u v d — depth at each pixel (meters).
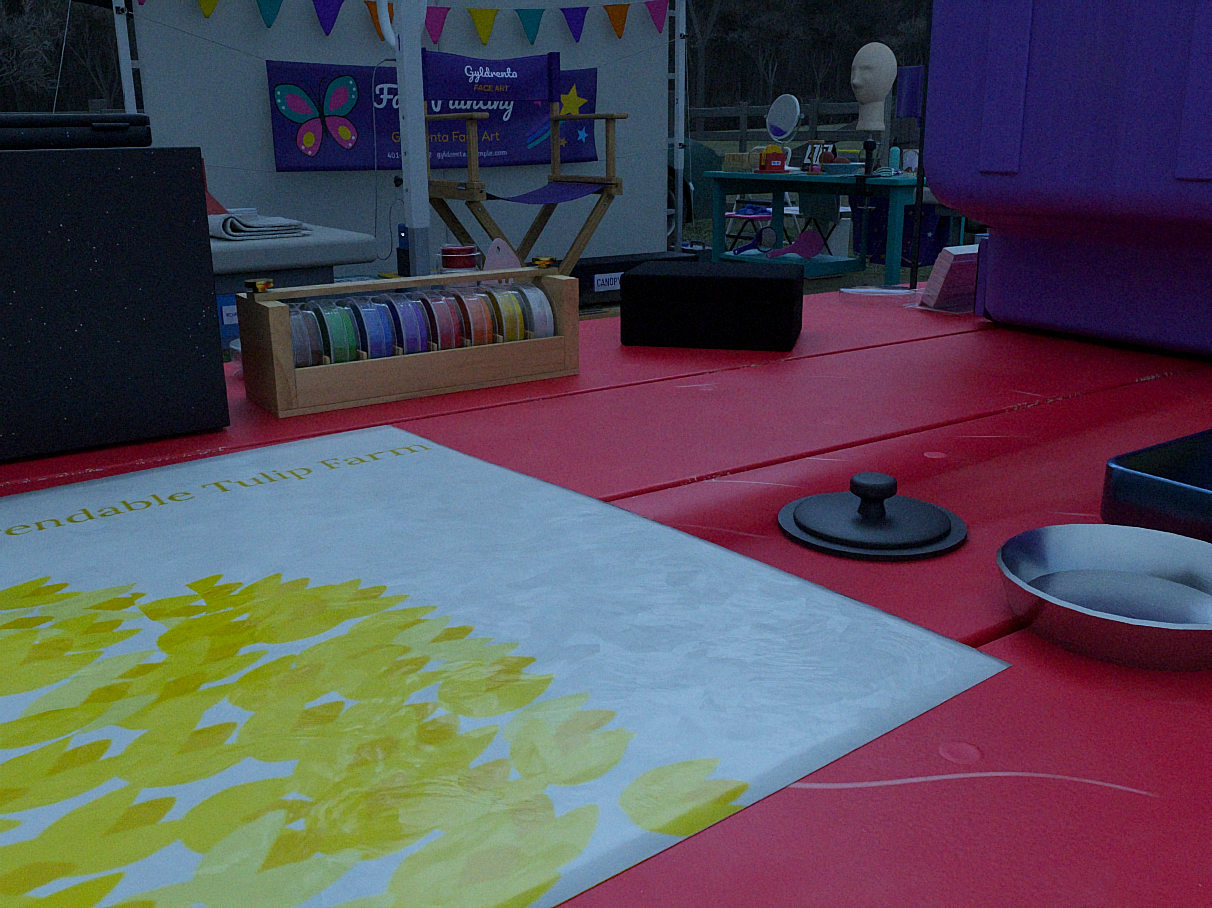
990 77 0.712
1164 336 0.718
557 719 0.283
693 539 0.408
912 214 4.209
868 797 0.248
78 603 0.353
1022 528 0.417
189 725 0.281
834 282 6.716
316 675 0.307
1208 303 0.688
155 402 0.540
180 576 0.377
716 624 0.337
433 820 0.241
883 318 0.894
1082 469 0.489
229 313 4.732
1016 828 0.236
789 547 0.400
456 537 0.412
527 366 0.671
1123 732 0.274
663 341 0.778
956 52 0.734
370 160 5.256
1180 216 0.630
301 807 0.246
